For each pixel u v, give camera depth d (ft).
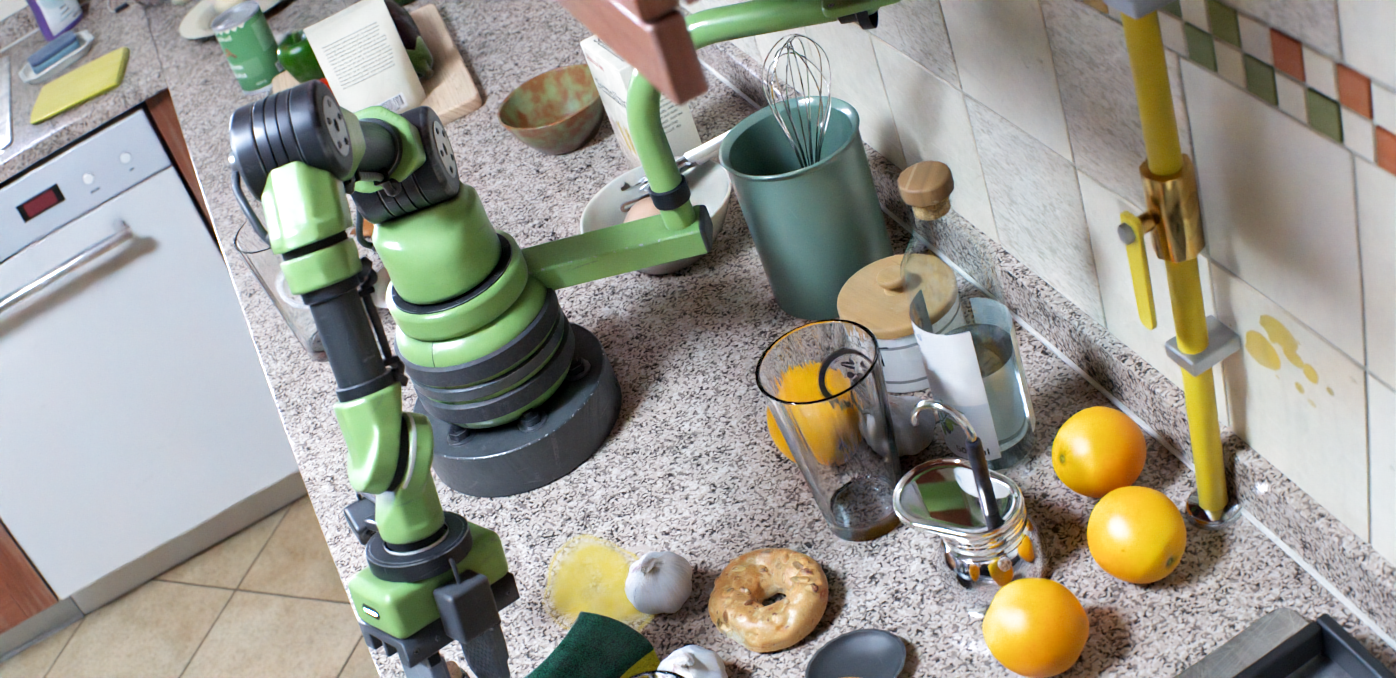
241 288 5.794
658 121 4.098
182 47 8.029
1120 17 3.095
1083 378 4.074
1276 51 2.637
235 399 8.979
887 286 4.165
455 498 4.473
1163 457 3.773
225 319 8.727
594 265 4.321
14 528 8.741
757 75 5.477
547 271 4.336
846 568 3.823
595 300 5.017
